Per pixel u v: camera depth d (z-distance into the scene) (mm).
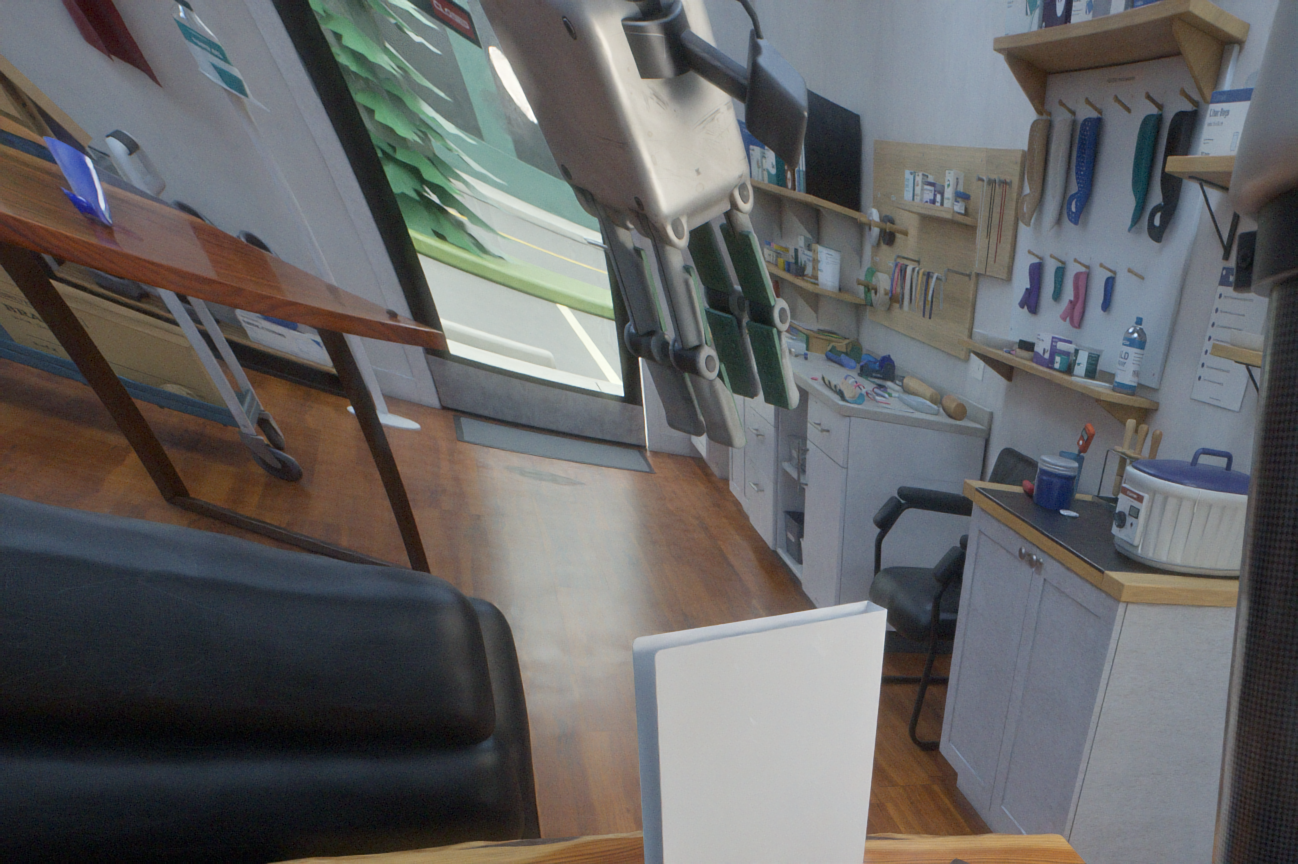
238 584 878
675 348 515
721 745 716
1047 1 2642
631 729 2752
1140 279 2552
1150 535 1897
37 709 861
